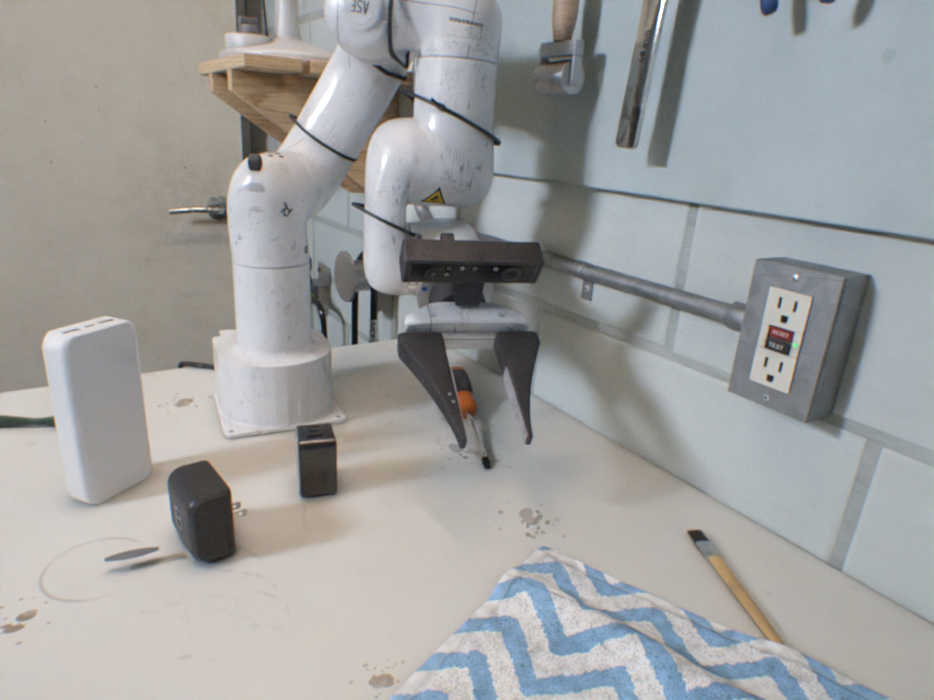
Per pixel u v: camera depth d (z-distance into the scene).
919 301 0.437
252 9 1.587
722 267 0.566
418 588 0.456
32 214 1.414
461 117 0.576
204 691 0.361
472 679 0.377
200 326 1.656
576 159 0.677
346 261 1.058
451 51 0.558
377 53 0.577
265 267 0.631
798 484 0.532
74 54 1.350
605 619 0.415
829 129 0.456
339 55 0.684
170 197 1.525
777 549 0.528
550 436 0.704
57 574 0.443
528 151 0.741
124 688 0.359
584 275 0.686
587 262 0.689
